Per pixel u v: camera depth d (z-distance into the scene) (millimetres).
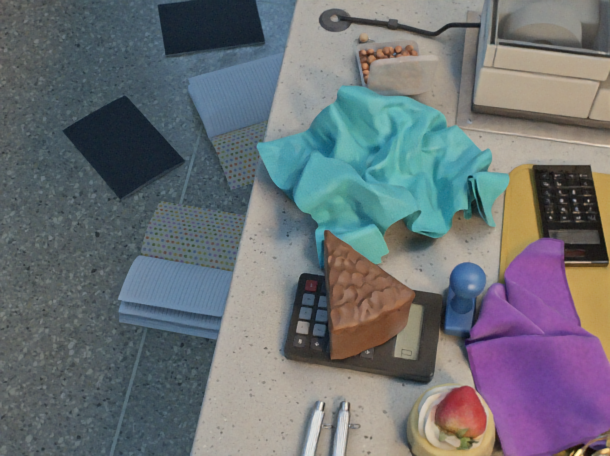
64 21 2272
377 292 957
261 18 2280
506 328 1005
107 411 1778
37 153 2076
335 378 1002
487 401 978
